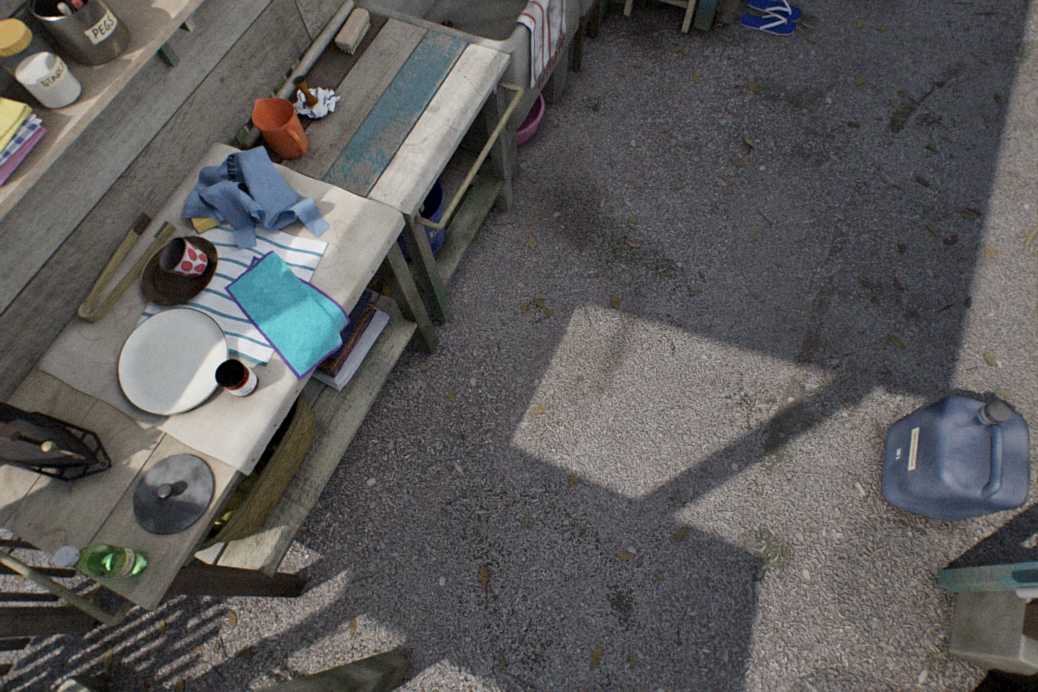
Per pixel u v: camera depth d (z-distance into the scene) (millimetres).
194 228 1571
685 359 2279
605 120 2740
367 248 1535
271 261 1506
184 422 1369
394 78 1876
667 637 1917
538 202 2580
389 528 2079
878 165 2590
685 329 2327
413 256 1945
